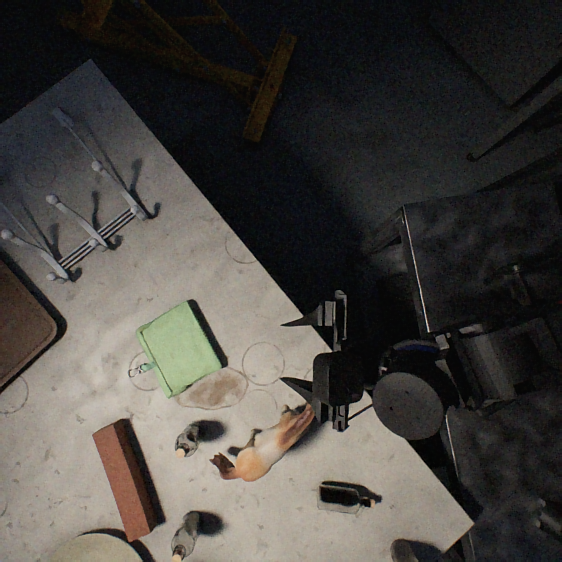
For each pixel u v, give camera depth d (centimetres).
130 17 155.5
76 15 144.6
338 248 144.2
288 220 145.5
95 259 68.9
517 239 75.1
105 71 152.6
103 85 72.9
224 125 150.0
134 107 150.8
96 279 68.4
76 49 153.7
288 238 144.6
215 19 129.0
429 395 29.1
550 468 69.9
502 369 30.9
